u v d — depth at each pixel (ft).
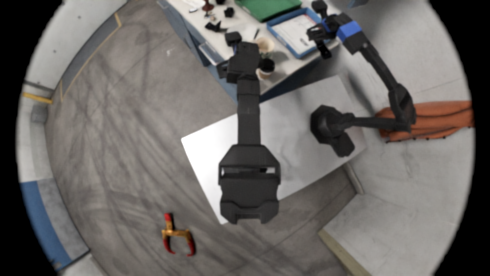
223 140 2.182
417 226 1.793
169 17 3.397
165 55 5.043
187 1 2.045
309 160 2.203
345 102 2.261
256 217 0.775
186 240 4.524
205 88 5.024
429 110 0.995
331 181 5.006
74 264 2.734
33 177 2.625
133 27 5.076
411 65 1.162
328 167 2.206
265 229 4.877
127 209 4.746
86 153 4.765
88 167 4.742
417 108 1.224
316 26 1.195
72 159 4.705
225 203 0.700
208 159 2.166
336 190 4.997
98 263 4.401
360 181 4.584
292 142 2.207
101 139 4.827
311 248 4.878
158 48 5.050
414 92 1.353
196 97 5.003
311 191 4.973
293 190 2.178
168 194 4.839
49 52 2.580
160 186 4.842
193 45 3.499
